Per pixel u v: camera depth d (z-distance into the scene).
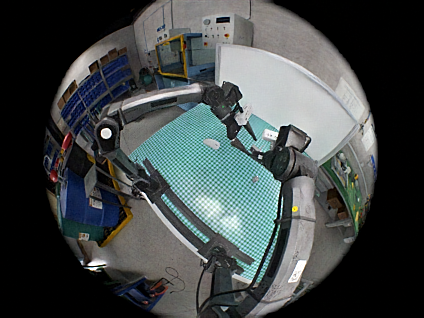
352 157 0.477
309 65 0.479
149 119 2.028
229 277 0.133
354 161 0.438
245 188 0.525
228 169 0.581
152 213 1.123
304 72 0.275
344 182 0.432
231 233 0.412
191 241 0.362
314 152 0.563
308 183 0.090
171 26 0.916
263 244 0.365
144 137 1.761
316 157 0.565
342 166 0.510
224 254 0.267
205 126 0.745
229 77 0.715
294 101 0.485
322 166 0.645
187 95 0.213
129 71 2.890
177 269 0.739
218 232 0.417
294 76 0.361
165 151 0.640
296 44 0.364
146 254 0.798
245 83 0.667
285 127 0.186
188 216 0.422
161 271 0.681
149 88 3.076
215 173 0.569
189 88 0.215
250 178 0.552
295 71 0.330
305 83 0.334
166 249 0.889
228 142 0.673
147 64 2.831
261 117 0.796
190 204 0.486
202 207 0.480
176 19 0.684
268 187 0.522
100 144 0.137
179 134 0.709
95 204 0.565
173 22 0.783
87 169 0.725
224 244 0.350
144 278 0.503
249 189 0.522
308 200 0.083
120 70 2.439
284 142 0.177
